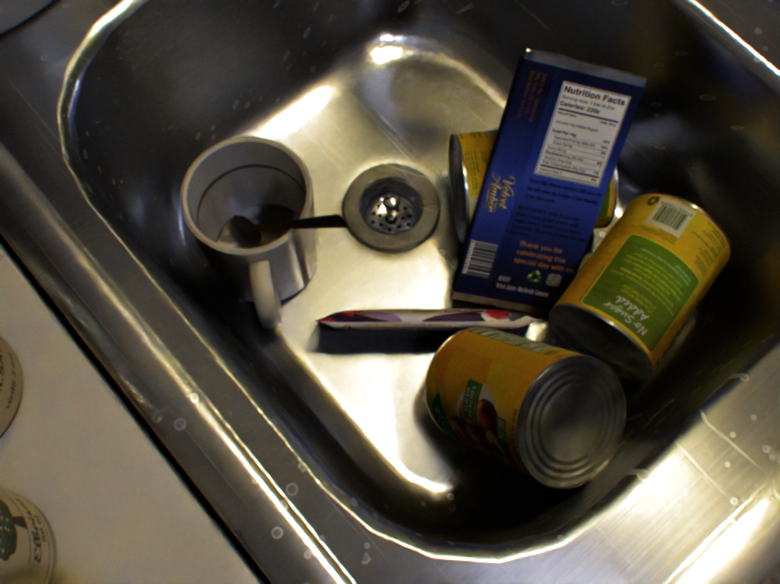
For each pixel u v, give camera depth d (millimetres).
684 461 415
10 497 370
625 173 633
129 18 508
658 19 528
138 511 402
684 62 533
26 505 381
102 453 411
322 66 662
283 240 521
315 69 660
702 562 397
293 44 631
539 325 604
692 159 580
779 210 526
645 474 413
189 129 616
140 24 518
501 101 664
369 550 400
